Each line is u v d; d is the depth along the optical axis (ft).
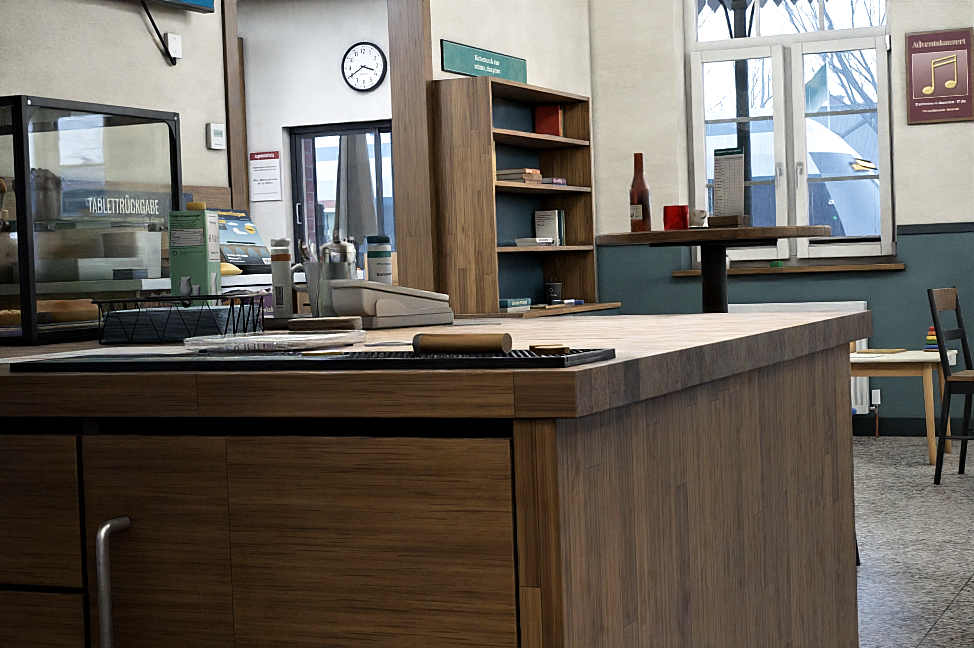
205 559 5.142
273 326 8.737
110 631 5.147
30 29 17.054
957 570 17.370
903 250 29.692
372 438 4.896
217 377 5.083
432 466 4.819
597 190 31.923
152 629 5.233
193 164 19.671
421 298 8.390
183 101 19.509
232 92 20.375
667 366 5.363
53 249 17.204
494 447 4.738
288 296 8.810
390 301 8.215
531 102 28.797
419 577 4.852
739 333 6.408
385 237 8.995
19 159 7.702
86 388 5.278
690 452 5.790
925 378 25.822
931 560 17.975
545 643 4.704
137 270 16.020
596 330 7.142
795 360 7.180
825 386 7.688
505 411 4.709
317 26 34.163
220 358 5.365
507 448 4.723
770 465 6.766
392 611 4.892
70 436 5.325
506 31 28.211
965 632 14.580
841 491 7.951
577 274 29.109
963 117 29.118
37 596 5.405
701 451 5.908
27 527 5.408
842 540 7.950
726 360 5.980
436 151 25.447
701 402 5.919
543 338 6.590
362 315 8.211
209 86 20.010
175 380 5.144
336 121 34.090
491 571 4.760
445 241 25.457
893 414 29.896
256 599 5.076
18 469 5.412
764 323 7.223
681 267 31.341
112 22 18.303
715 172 15.246
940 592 16.300
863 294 30.009
